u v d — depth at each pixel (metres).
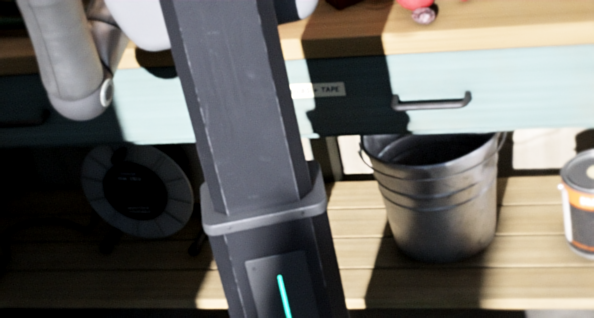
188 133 2.380
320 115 2.296
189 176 2.922
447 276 2.651
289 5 1.706
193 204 3.003
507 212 2.790
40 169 3.282
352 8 2.268
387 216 2.857
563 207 2.632
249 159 1.699
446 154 2.799
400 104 2.205
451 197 2.579
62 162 3.253
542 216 2.756
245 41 1.610
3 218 3.135
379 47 2.185
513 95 2.190
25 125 2.397
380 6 2.255
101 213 2.908
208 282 2.780
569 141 2.905
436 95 2.222
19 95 2.415
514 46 2.130
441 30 2.145
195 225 2.963
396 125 2.273
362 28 2.201
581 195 2.541
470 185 2.579
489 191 2.636
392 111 2.259
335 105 2.277
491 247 2.702
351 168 3.074
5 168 3.203
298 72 2.256
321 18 2.258
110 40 1.988
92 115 1.977
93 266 2.905
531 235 2.719
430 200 2.582
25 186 3.229
